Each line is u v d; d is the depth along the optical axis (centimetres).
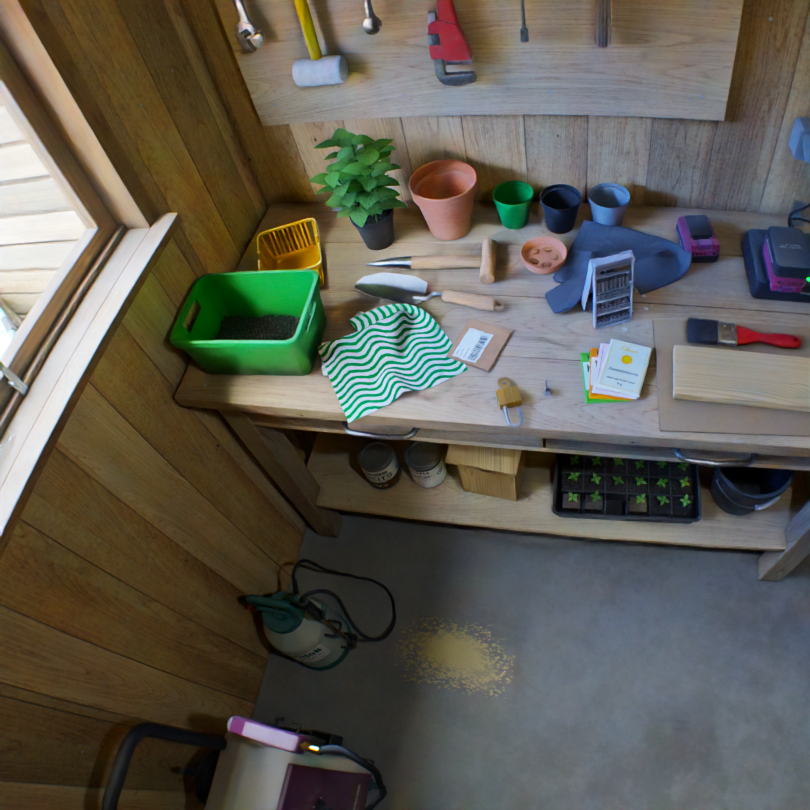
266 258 144.0
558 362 114.2
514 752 151.0
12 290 232.8
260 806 106.0
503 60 110.9
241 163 144.4
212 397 121.8
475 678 164.3
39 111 90.7
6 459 86.0
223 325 132.2
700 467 164.0
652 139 121.6
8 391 91.4
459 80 111.1
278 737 87.6
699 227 122.7
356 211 129.7
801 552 144.5
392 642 173.6
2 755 80.8
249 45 111.9
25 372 94.4
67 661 96.5
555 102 116.4
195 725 136.4
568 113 117.8
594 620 168.5
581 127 123.1
